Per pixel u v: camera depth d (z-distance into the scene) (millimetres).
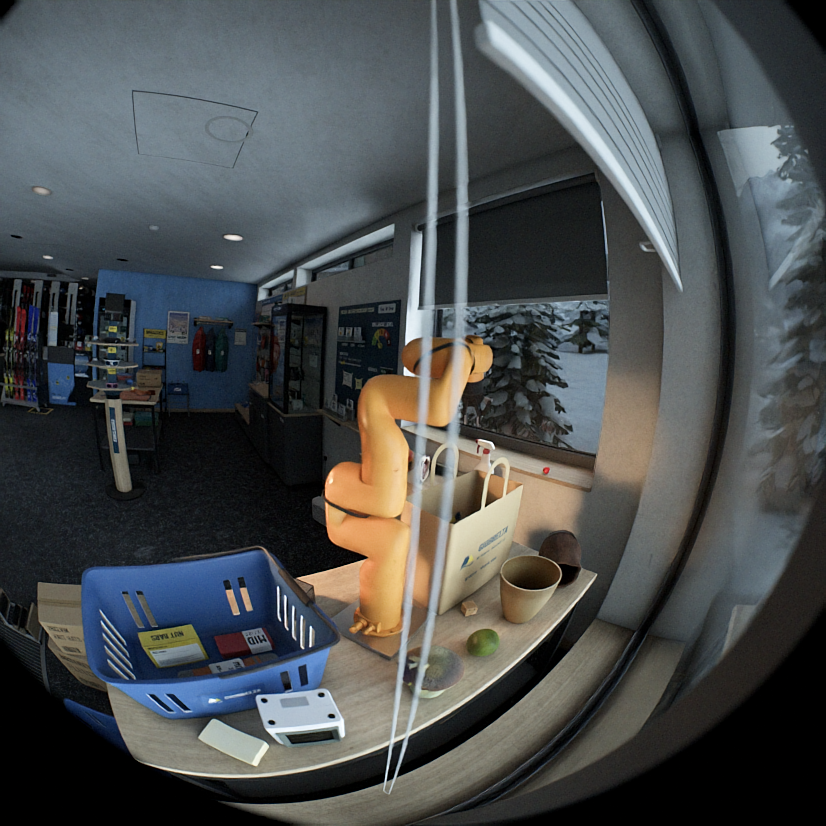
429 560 640
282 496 2710
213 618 425
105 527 1396
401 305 2210
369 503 534
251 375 5854
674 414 754
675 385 764
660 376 936
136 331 4495
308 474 2988
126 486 1971
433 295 2063
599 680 439
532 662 893
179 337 4996
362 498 539
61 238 2222
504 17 158
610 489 1028
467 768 201
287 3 561
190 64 724
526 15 180
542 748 222
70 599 393
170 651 274
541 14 204
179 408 4954
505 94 977
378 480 533
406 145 1422
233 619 455
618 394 1068
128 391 2753
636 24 372
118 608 287
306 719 190
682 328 758
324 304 3228
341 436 2798
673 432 747
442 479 1566
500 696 559
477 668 405
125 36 455
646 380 981
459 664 361
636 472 956
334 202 2158
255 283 5836
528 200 1525
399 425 2146
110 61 529
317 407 3169
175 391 4662
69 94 559
